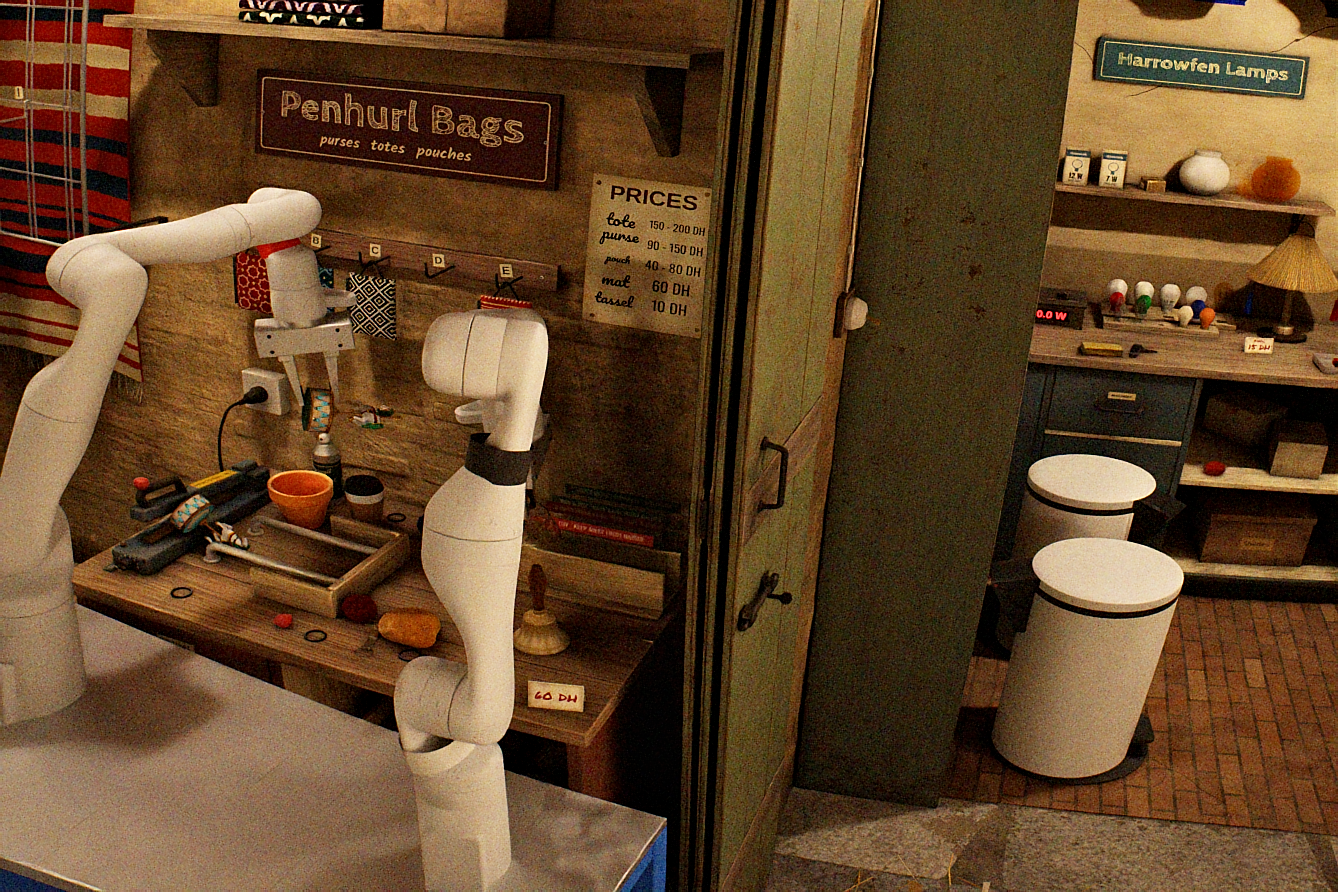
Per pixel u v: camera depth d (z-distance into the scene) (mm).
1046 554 2184
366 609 1399
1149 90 3363
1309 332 3237
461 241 1730
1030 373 2929
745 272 1199
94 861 940
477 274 1712
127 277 1080
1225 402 3244
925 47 1760
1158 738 2231
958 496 1851
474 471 957
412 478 1816
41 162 1865
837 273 1712
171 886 918
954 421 1833
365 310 1692
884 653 1921
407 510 1780
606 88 1657
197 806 1010
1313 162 3302
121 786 1026
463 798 923
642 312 1686
